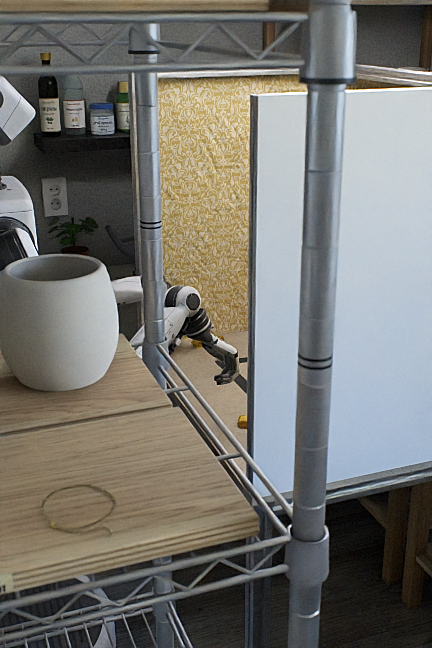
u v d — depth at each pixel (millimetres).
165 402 806
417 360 1661
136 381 852
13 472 684
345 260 1520
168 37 2801
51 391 828
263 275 1469
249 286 1499
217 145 2264
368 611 2491
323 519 624
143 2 464
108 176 2890
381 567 2688
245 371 2213
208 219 2330
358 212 1495
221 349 1773
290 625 663
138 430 752
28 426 761
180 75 2133
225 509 632
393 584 2600
